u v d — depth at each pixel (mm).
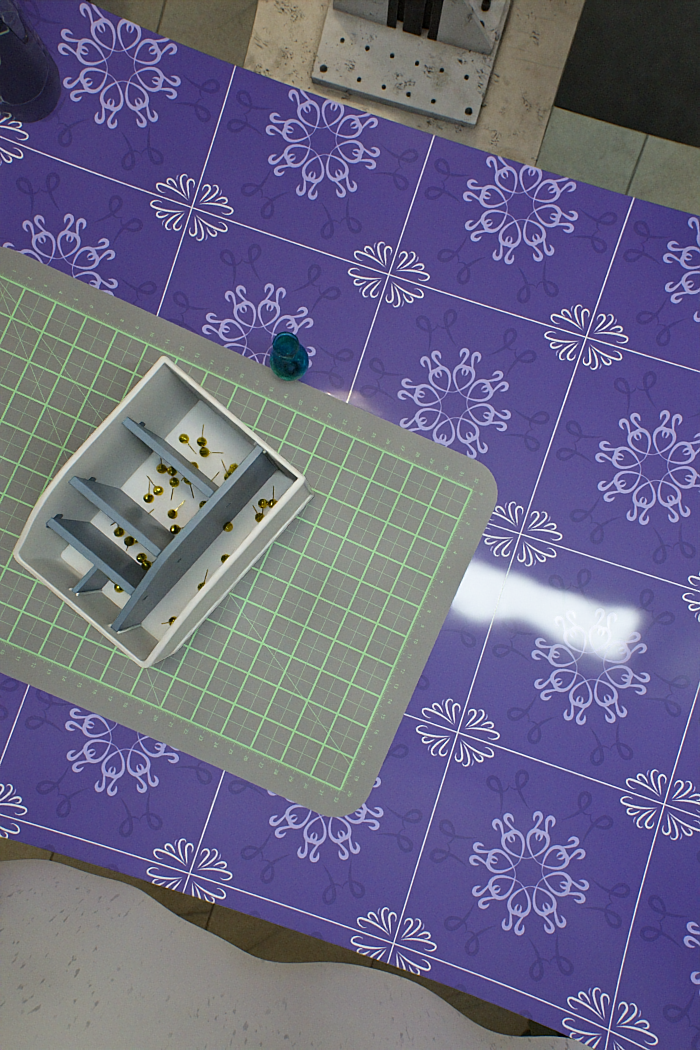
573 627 533
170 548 435
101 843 527
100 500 441
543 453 537
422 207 543
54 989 412
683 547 535
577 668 532
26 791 528
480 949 525
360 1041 450
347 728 528
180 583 528
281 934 1261
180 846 527
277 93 546
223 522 505
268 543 526
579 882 527
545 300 541
